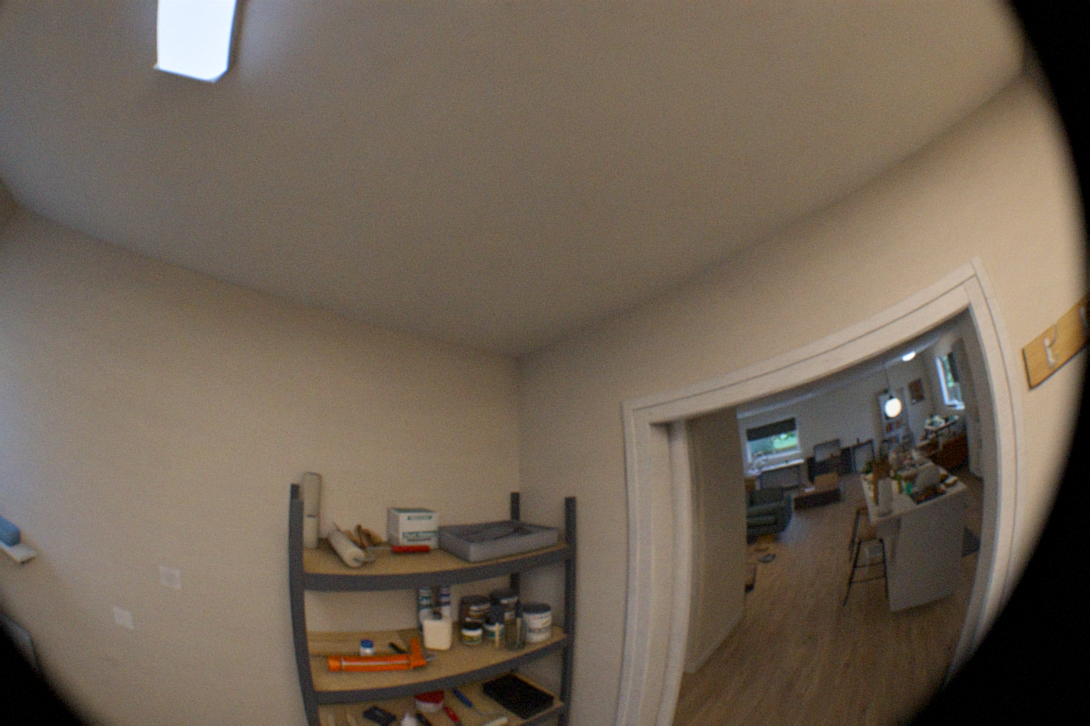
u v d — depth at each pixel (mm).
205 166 519
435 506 1114
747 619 1535
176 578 464
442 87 449
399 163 585
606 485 993
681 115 465
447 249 838
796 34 270
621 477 957
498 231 774
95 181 440
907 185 366
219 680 323
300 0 287
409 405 1231
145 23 206
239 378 897
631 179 612
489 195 668
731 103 422
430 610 832
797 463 5820
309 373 1056
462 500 1183
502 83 444
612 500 950
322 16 318
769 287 720
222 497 705
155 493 559
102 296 626
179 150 462
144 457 582
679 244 796
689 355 894
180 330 811
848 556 1586
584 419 1172
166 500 575
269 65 366
